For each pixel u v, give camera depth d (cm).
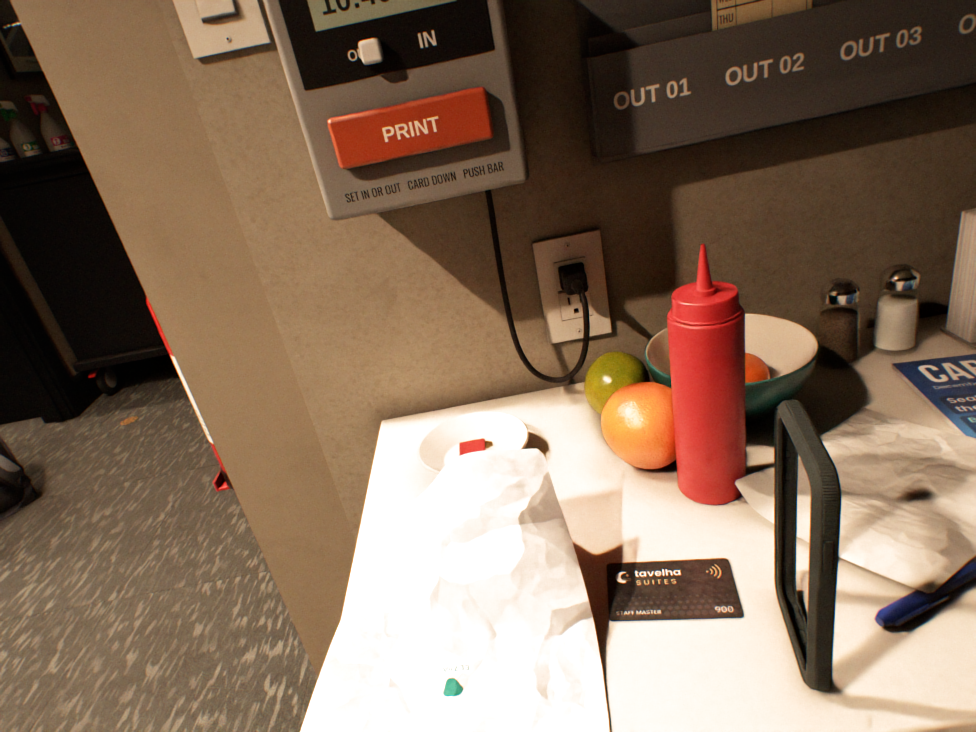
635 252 68.6
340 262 67.8
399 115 49.7
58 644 163.8
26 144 260.8
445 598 45.7
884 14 56.9
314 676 139.3
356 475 79.5
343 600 88.3
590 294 69.9
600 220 67.0
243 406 74.8
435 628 45.5
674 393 49.7
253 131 62.0
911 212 68.0
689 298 46.0
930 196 67.4
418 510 51.8
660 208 66.7
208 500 209.5
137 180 63.5
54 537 207.9
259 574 172.3
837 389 63.0
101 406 298.2
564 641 42.2
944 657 37.4
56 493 233.3
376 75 49.4
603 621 44.0
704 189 66.1
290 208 65.2
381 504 60.6
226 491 212.2
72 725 140.7
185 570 179.9
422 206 65.6
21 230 268.8
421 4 47.4
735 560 46.5
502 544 44.5
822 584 32.6
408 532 51.4
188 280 68.0
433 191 53.3
